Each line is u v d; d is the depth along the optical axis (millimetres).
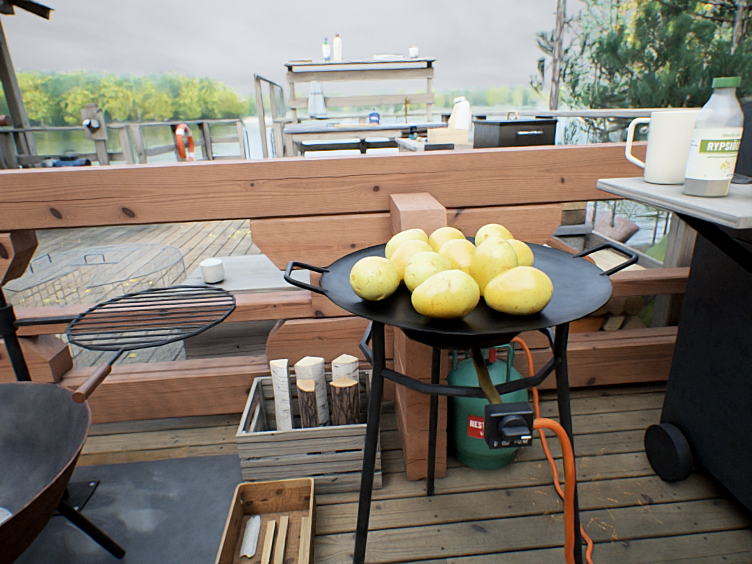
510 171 1376
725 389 1139
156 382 1516
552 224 1440
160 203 1330
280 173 1328
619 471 1361
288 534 1192
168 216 1344
